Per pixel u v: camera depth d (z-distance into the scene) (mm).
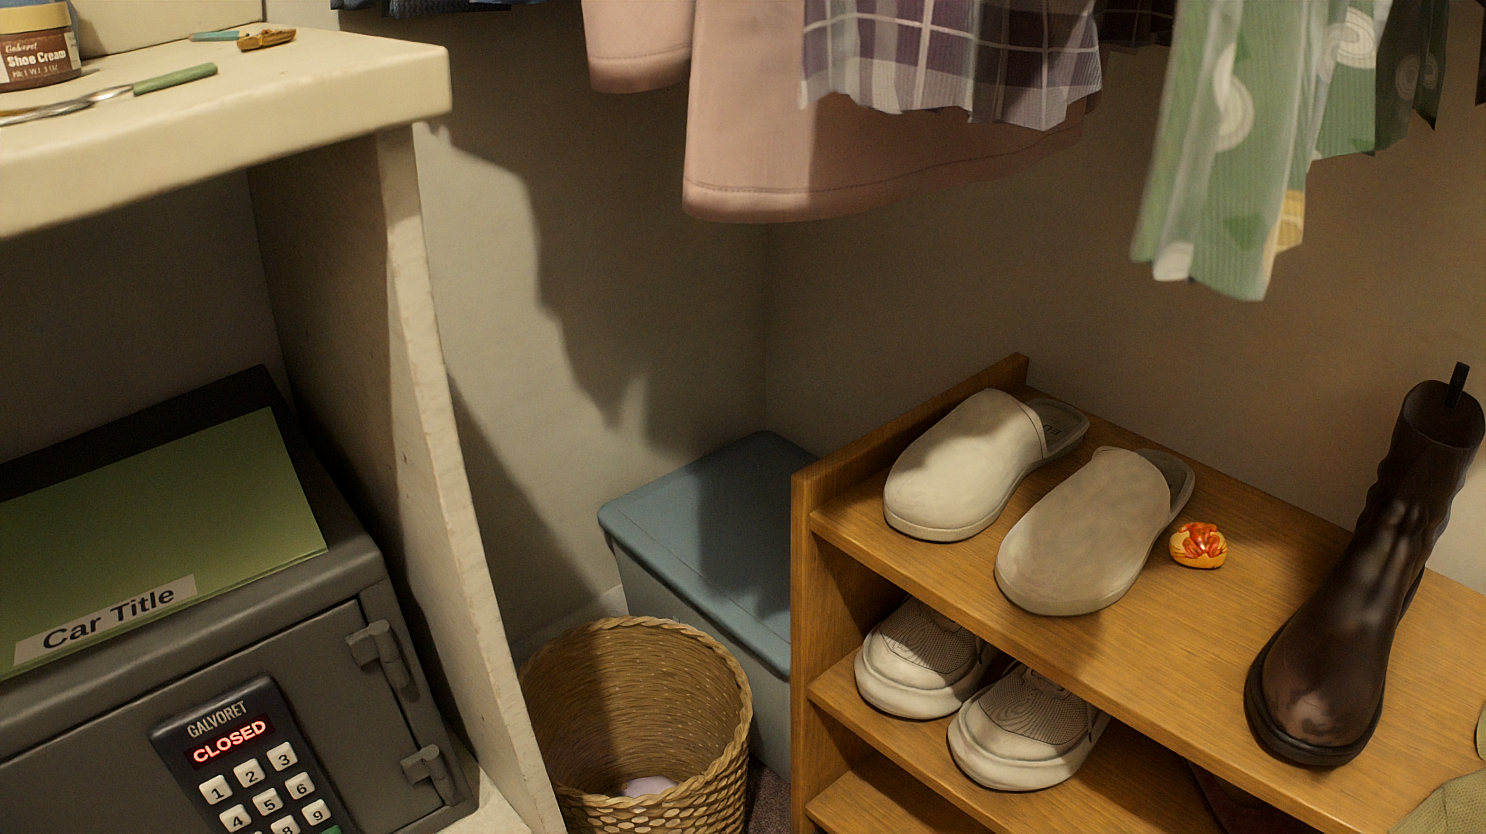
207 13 545
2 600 382
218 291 650
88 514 461
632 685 915
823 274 1094
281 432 581
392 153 342
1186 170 218
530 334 931
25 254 504
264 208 596
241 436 564
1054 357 894
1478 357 587
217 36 472
